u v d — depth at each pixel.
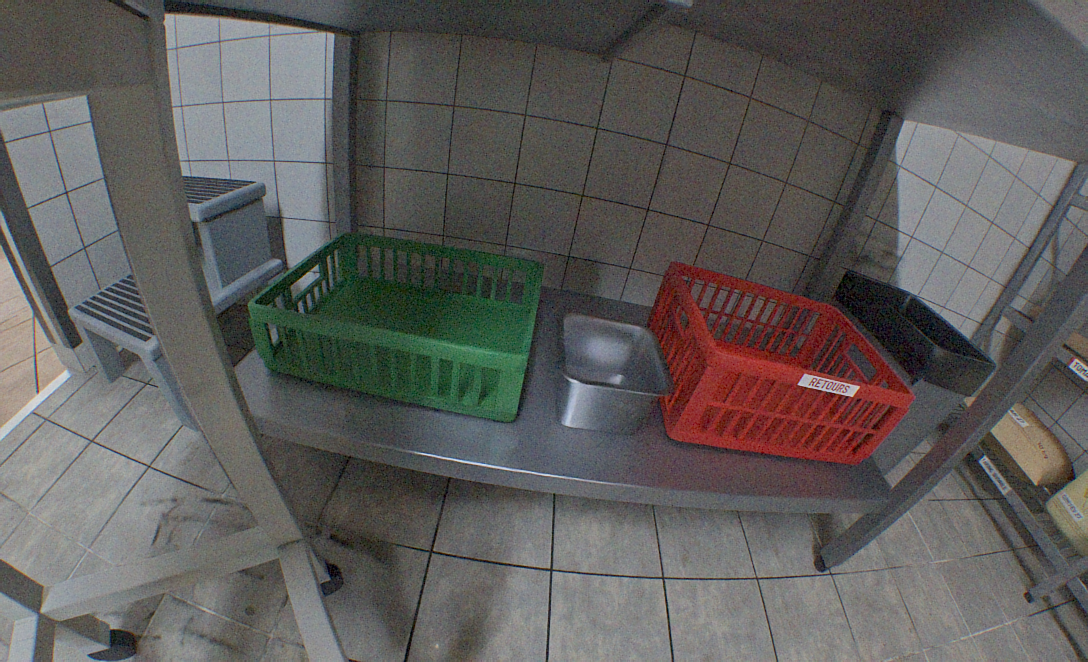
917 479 0.468
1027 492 0.813
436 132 0.765
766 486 0.516
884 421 0.505
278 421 0.478
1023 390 0.327
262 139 0.771
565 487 0.502
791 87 0.631
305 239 0.929
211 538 0.526
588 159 0.781
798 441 0.546
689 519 0.730
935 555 0.665
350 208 0.802
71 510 0.460
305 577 0.357
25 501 0.429
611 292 0.965
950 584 0.595
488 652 0.491
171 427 0.674
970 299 0.836
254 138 0.769
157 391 0.736
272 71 0.676
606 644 0.520
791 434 0.536
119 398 0.688
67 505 0.463
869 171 0.642
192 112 0.718
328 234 0.918
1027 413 0.755
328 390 0.541
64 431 0.572
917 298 0.806
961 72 0.252
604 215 0.852
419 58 0.672
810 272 0.874
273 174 0.825
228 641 0.411
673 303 0.649
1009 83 0.209
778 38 0.454
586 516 0.711
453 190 0.841
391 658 0.459
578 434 0.554
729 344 0.786
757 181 0.764
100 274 0.721
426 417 0.535
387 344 0.484
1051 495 0.655
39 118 0.444
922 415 0.663
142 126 0.136
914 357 0.592
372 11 0.370
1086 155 0.219
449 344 0.476
